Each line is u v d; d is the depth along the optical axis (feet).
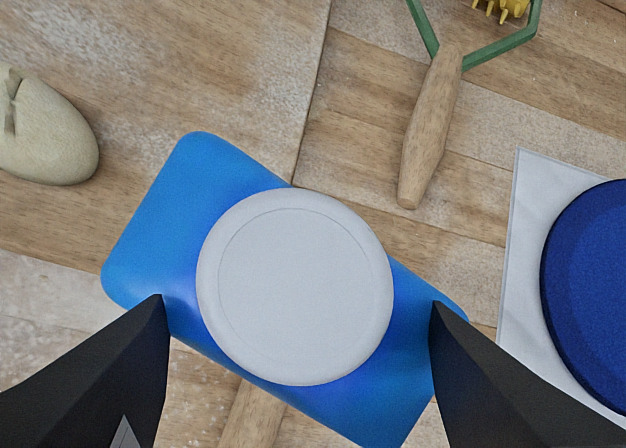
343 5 1.614
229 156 0.381
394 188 1.574
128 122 1.289
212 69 1.372
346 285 0.302
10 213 1.185
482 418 0.334
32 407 0.253
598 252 1.696
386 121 1.600
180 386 1.314
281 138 1.400
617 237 1.729
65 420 0.251
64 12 1.289
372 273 0.304
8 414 0.247
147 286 0.380
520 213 1.693
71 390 0.267
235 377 1.357
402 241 1.556
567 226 1.675
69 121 1.164
